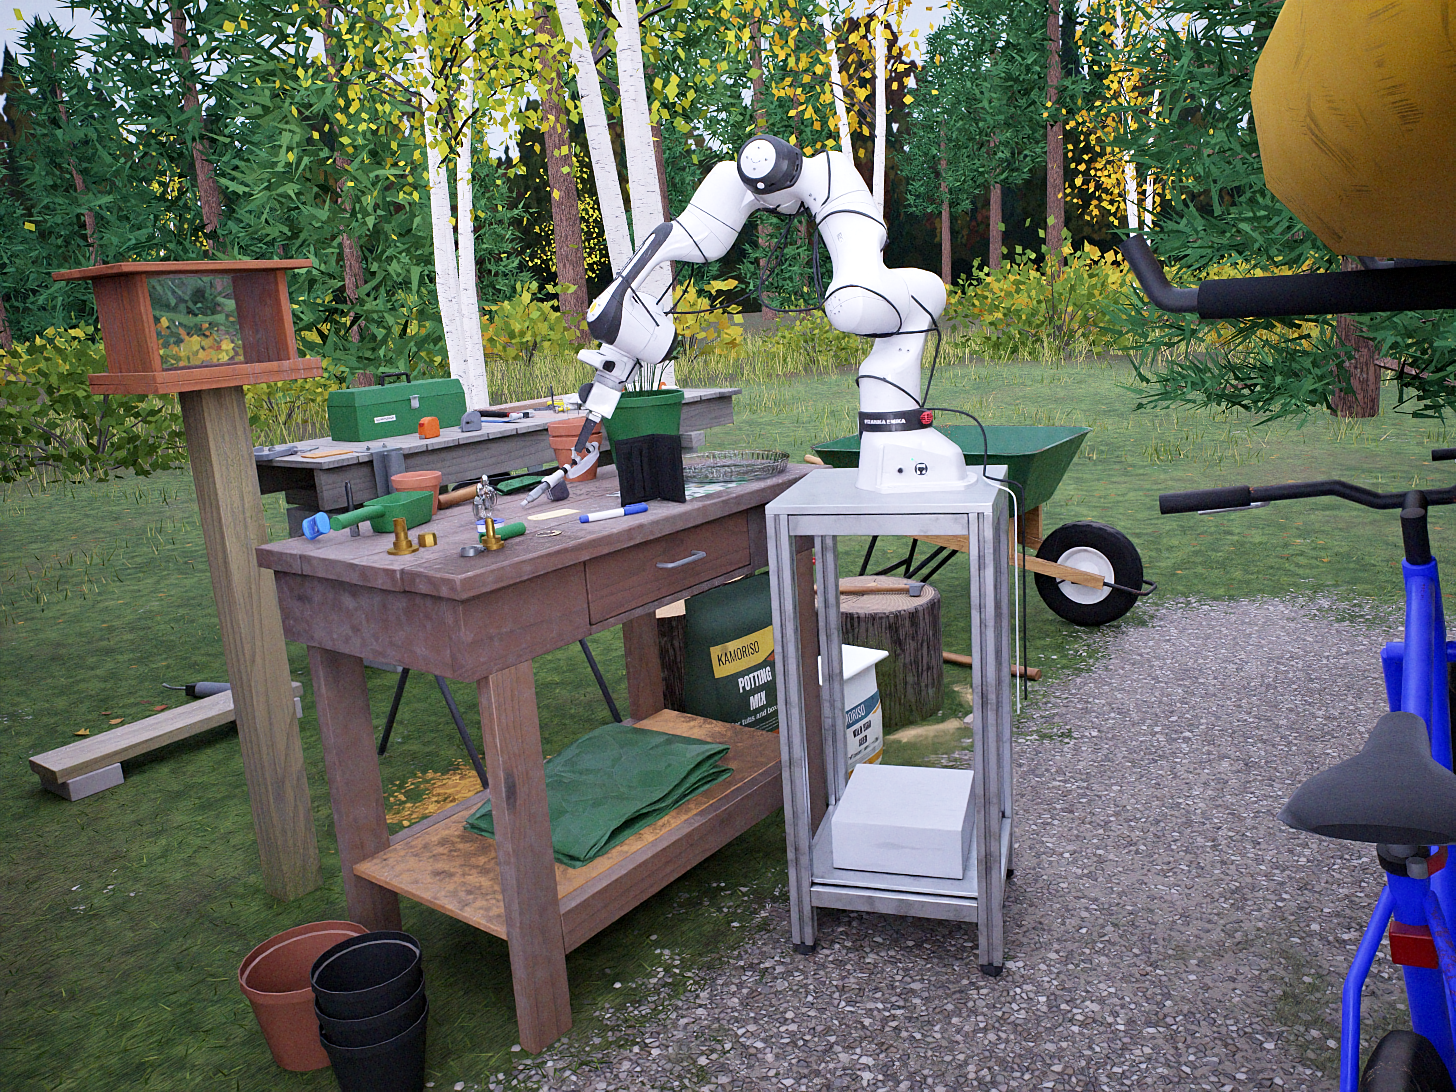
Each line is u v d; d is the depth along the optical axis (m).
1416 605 1.360
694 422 5.145
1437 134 0.598
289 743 2.433
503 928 1.891
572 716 3.453
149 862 2.698
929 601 3.212
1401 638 3.636
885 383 1.976
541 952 1.894
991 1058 1.819
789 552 1.954
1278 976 1.978
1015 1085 1.755
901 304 1.945
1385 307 1.138
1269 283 1.195
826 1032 1.910
